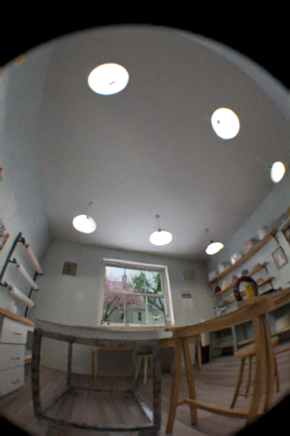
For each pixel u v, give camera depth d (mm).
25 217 1781
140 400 685
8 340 582
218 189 2150
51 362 1605
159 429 274
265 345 242
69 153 1690
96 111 1252
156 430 269
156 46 439
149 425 304
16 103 604
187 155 1741
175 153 1735
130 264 3473
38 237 2412
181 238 3209
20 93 543
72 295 2541
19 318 762
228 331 2510
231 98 880
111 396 898
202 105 1103
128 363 1987
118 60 657
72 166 1862
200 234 3099
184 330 675
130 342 669
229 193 2186
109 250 3438
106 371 1789
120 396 913
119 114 1310
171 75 819
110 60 648
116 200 2408
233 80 612
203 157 1732
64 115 1224
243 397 352
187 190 2225
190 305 3054
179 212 2612
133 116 1336
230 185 2051
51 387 805
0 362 394
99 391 898
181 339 702
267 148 1301
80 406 575
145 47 469
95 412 520
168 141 1600
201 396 671
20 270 1549
